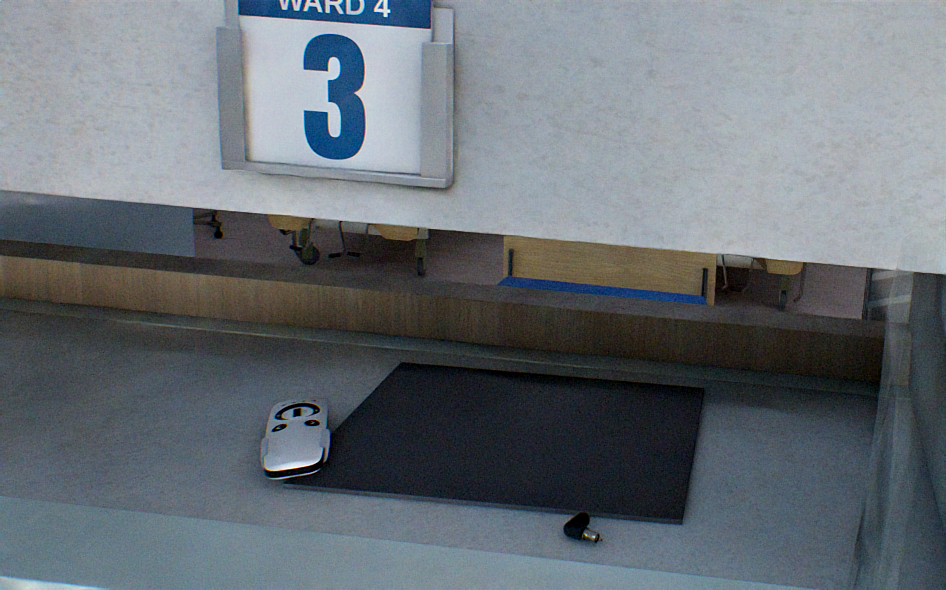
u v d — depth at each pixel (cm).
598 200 55.6
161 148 57.4
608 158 55.0
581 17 53.5
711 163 54.5
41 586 64.6
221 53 54.6
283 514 74.2
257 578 66.3
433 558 69.8
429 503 77.0
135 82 56.7
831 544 75.1
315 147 55.8
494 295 110.1
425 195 56.5
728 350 106.8
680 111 54.1
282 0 54.2
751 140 54.1
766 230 55.1
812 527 77.3
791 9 52.4
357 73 54.6
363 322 110.1
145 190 58.0
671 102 54.0
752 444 90.4
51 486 75.8
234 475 79.2
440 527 73.9
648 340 107.4
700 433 91.9
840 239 54.8
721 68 53.4
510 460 83.7
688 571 70.5
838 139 53.6
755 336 106.2
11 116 57.8
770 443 90.8
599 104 54.4
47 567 66.0
